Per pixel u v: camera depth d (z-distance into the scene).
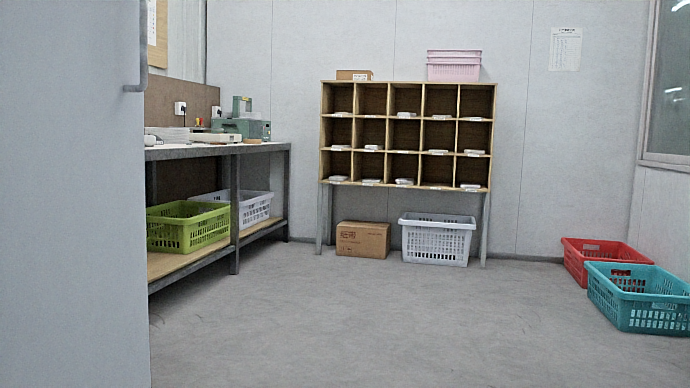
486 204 3.183
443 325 2.256
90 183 0.894
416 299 2.605
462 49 3.131
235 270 2.919
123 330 1.017
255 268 3.082
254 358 1.863
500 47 3.373
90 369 0.917
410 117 3.210
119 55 0.953
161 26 3.218
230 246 2.865
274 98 3.767
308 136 3.746
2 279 0.711
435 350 1.988
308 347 1.978
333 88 3.612
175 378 1.684
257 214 3.504
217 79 3.849
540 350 2.011
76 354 0.877
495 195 3.502
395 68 3.545
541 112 3.367
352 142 3.318
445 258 3.391
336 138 3.688
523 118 3.398
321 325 2.210
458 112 3.146
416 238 3.317
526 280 3.015
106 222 0.946
